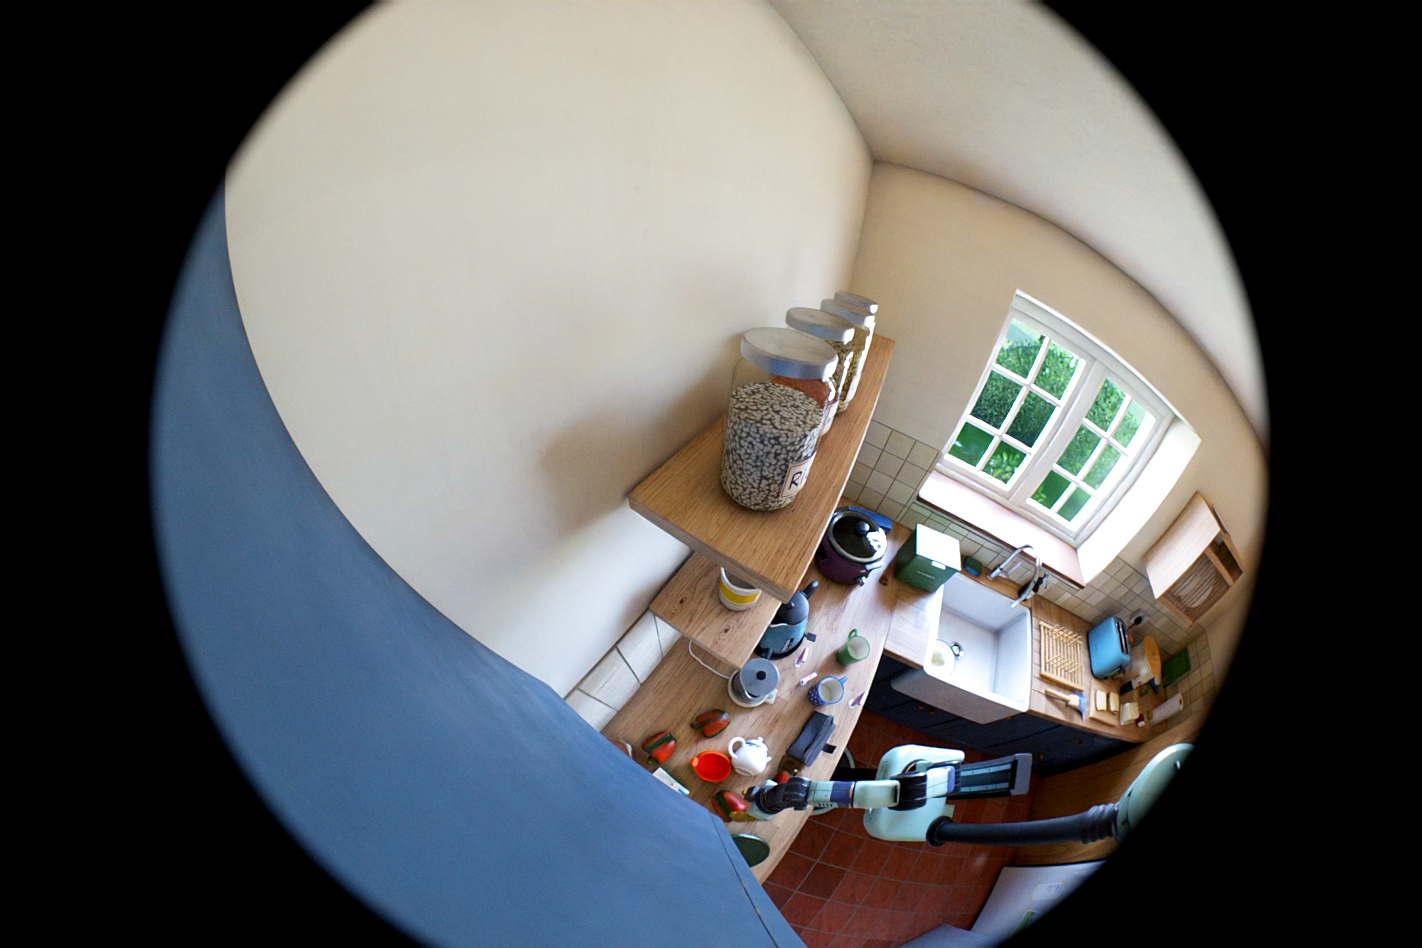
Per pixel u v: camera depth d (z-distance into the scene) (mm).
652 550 477
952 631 1087
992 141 246
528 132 101
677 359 330
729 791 549
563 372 215
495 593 230
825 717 677
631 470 345
